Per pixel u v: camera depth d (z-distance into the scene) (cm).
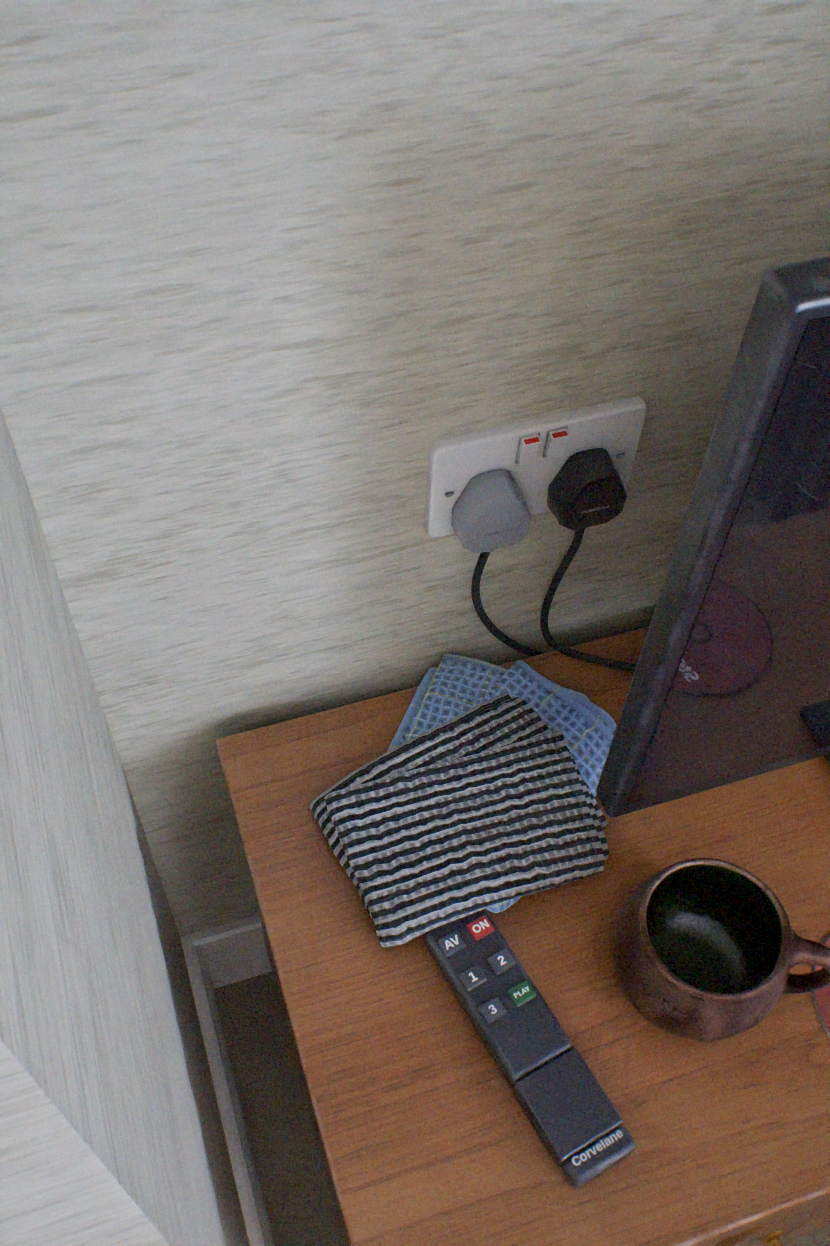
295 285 62.1
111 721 88.0
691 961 80.3
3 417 62.2
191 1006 108.8
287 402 68.5
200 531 74.8
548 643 94.3
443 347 68.9
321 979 79.6
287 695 92.7
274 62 52.3
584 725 89.1
